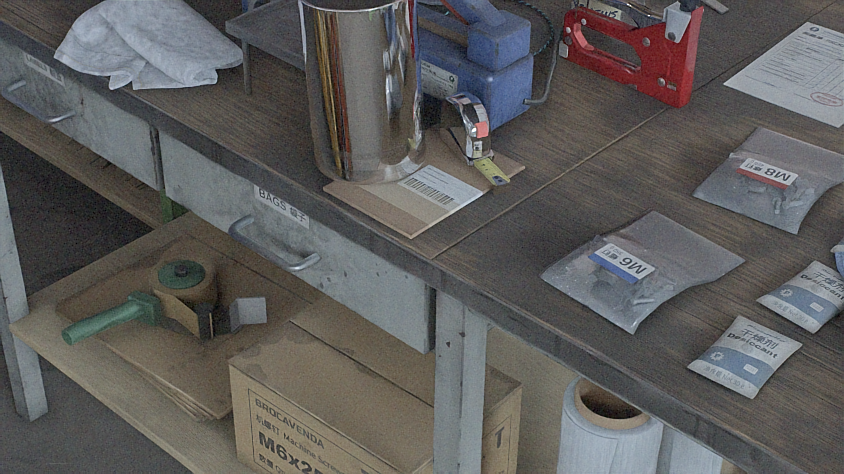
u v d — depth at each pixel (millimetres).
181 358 2182
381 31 1386
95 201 2965
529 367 2222
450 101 1514
